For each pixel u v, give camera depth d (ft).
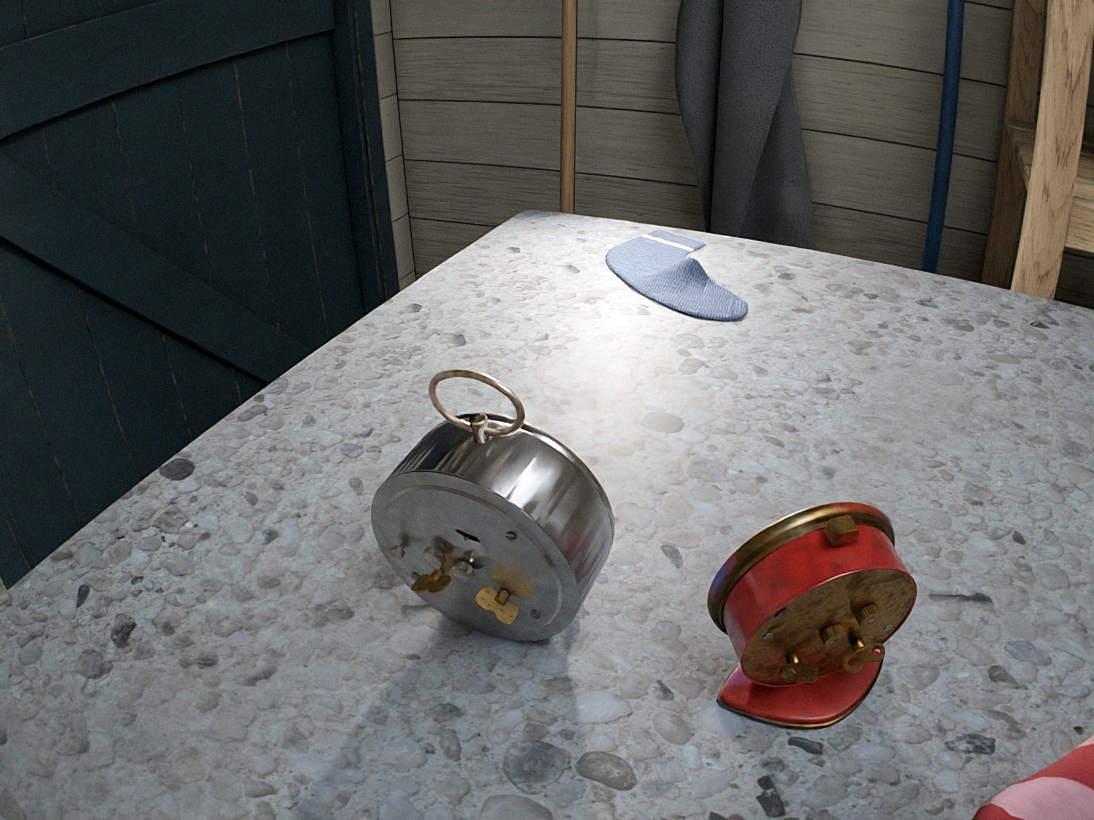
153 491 1.603
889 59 3.511
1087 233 2.268
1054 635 1.173
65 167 2.993
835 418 1.744
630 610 1.307
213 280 3.993
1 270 2.822
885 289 2.299
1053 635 1.173
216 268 3.992
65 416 3.290
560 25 4.125
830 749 1.051
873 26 3.460
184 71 3.446
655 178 4.374
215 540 1.473
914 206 3.833
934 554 1.367
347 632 1.281
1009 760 0.988
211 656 1.230
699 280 2.310
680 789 1.019
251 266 4.226
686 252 2.520
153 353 3.720
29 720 1.086
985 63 3.303
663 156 4.288
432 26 4.420
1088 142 3.006
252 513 1.539
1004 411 1.740
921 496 1.506
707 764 1.050
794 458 1.630
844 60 3.615
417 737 1.107
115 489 3.641
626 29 3.994
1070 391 1.802
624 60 4.091
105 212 3.259
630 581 1.363
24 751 1.033
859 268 2.429
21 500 3.121
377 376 1.963
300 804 1.004
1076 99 2.066
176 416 3.944
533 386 1.897
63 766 1.020
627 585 1.356
